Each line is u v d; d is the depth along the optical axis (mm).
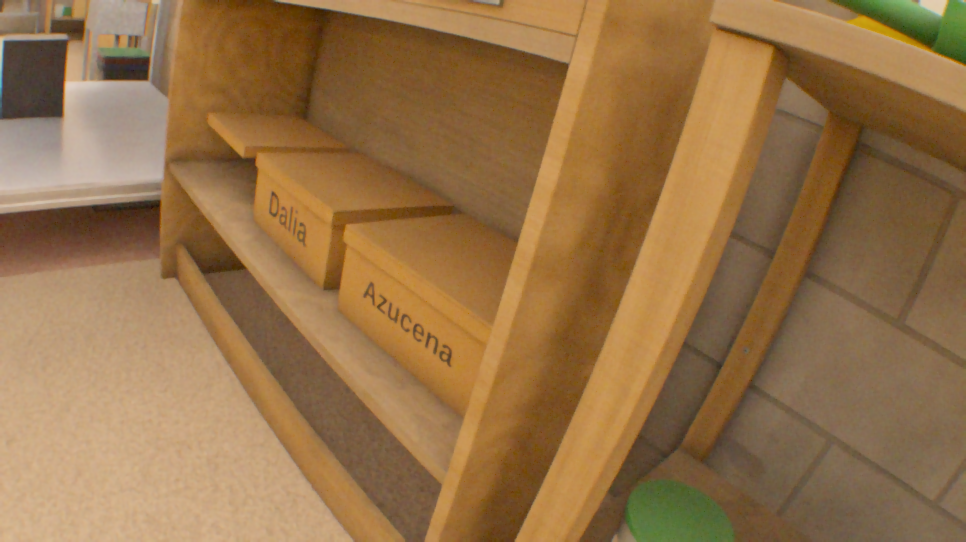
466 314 600
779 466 760
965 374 542
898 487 615
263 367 964
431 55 1015
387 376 673
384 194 889
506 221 929
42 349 945
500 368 464
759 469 786
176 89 1126
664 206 368
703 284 383
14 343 927
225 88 1206
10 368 864
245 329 1224
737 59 313
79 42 5251
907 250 598
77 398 868
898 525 611
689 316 393
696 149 345
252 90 1254
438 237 771
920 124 332
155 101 2072
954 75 209
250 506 793
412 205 871
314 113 1357
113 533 659
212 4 1084
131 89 2212
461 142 984
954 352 554
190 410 943
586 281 494
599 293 522
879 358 638
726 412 769
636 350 398
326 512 826
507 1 404
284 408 898
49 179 1133
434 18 466
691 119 344
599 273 503
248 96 1255
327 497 828
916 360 597
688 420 879
